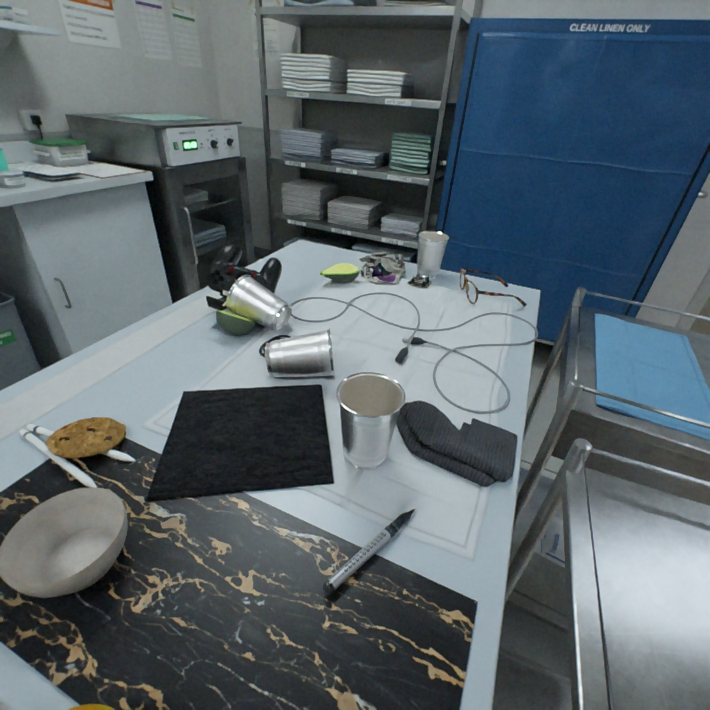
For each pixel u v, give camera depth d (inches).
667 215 65.39
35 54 72.15
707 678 13.56
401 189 104.62
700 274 87.08
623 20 56.83
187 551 16.02
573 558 16.87
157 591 14.70
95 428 20.28
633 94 60.02
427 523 17.80
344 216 98.90
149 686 12.40
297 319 32.78
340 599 14.86
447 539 17.22
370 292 38.10
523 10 77.93
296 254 45.66
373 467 20.15
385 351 29.51
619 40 57.70
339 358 28.37
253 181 121.82
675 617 15.14
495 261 80.46
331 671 13.00
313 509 18.08
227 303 30.00
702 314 94.11
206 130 80.30
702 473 24.26
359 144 103.38
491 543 17.22
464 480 19.94
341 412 18.63
